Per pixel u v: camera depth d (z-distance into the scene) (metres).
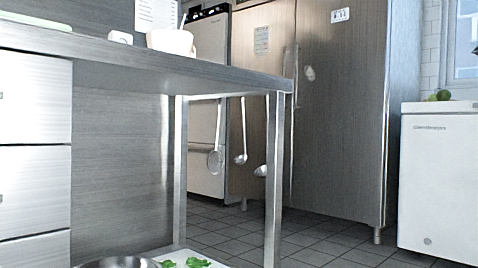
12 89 0.526
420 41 2.392
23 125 0.539
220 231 2.242
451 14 2.424
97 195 1.228
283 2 2.399
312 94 2.241
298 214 2.732
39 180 0.559
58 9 1.110
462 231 1.674
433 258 1.848
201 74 0.800
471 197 1.648
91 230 1.216
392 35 1.970
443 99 1.800
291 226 2.392
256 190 2.576
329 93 2.157
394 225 2.476
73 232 1.170
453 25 2.416
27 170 0.545
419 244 1.808
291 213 2.759
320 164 2.202
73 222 1.169
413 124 1.827
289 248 1.953
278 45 2.430
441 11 2.404
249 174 2.624
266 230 1.101
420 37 2.388
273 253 1.083
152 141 1.390
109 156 1.256
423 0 2.441
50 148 0.569
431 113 1.777
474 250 1.640
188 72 0.771
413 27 2.261
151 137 1.386
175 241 1.438
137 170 1.344
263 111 2.527
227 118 2.873
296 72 2.258
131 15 1.302
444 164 1.727
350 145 2.062
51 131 0.569
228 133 2.889
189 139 3.134
